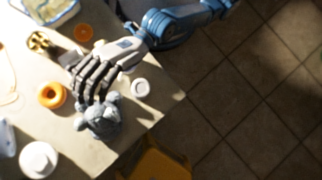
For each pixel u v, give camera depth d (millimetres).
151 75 1022
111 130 913
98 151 978
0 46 973
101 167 975
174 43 1670
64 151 967
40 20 957
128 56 676
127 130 995
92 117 805
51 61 989
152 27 744
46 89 950
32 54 985
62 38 1001
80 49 967
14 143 921
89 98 653
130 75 1014
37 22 908
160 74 1026
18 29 987
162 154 1289
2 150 846
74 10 938
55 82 954
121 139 990
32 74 979
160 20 735
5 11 988
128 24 828
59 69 990
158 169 1280
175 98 1024
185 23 829
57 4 1006
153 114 1010
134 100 1008
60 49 996
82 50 1004
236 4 1042
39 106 971
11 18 988
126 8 1504
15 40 983
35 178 865
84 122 808
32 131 961
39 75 981
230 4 1017
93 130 832
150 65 1025
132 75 1015
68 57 967
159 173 1279
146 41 726
